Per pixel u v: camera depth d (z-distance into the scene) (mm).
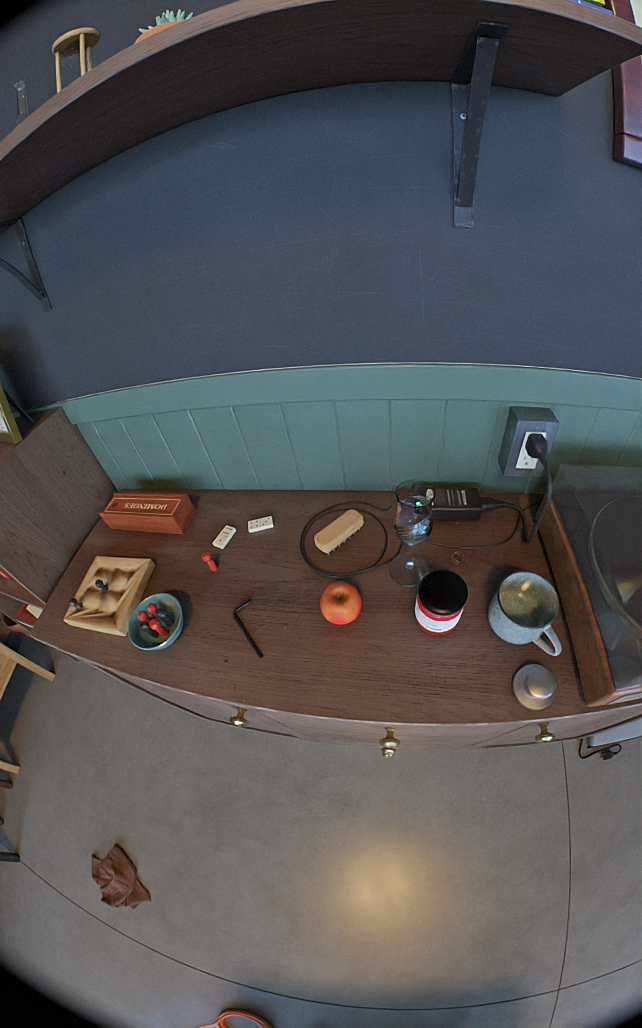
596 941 298
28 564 480
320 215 335
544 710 342
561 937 361
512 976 287
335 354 471
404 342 448
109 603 477
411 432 556
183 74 130
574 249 318
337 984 340
